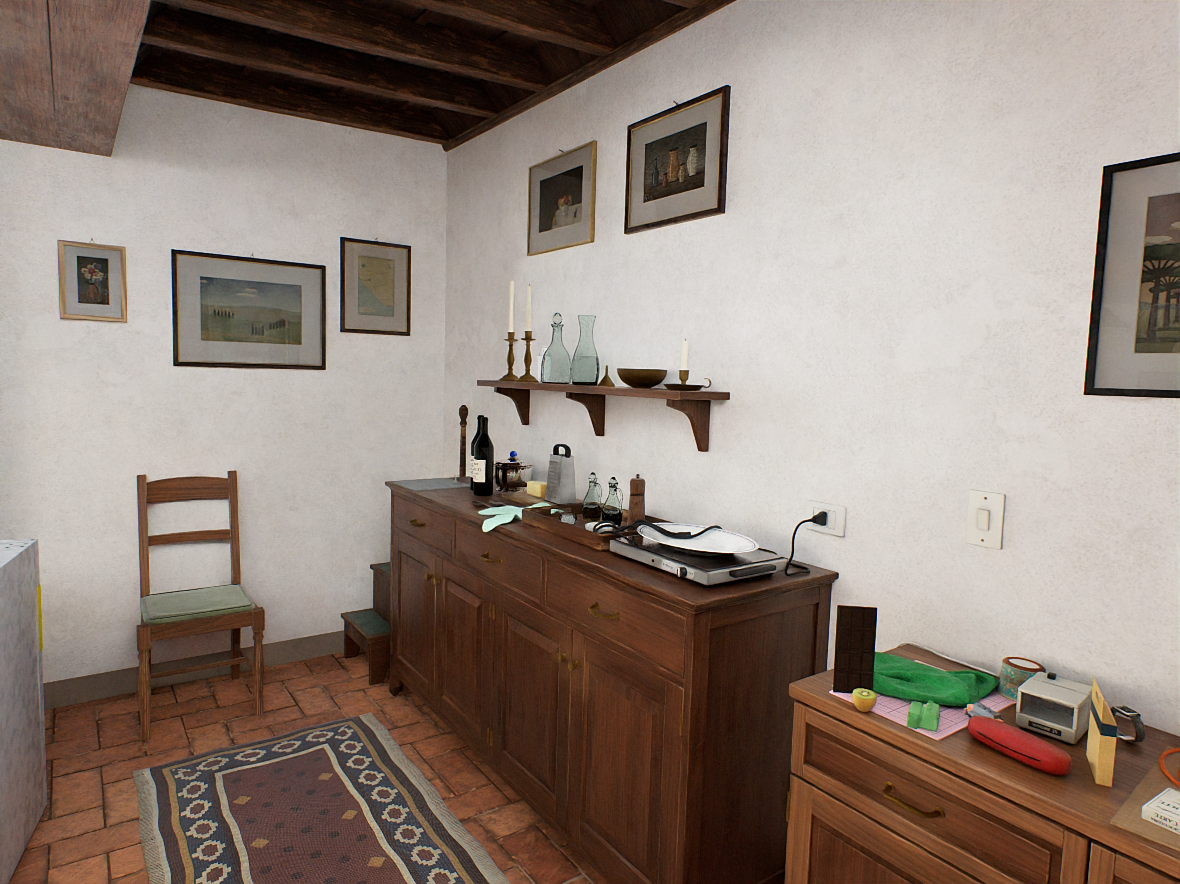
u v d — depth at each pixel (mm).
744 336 2096
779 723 1809
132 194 2942
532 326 3052
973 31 1550
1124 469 1347
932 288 1637
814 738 1415
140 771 2495
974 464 1570
